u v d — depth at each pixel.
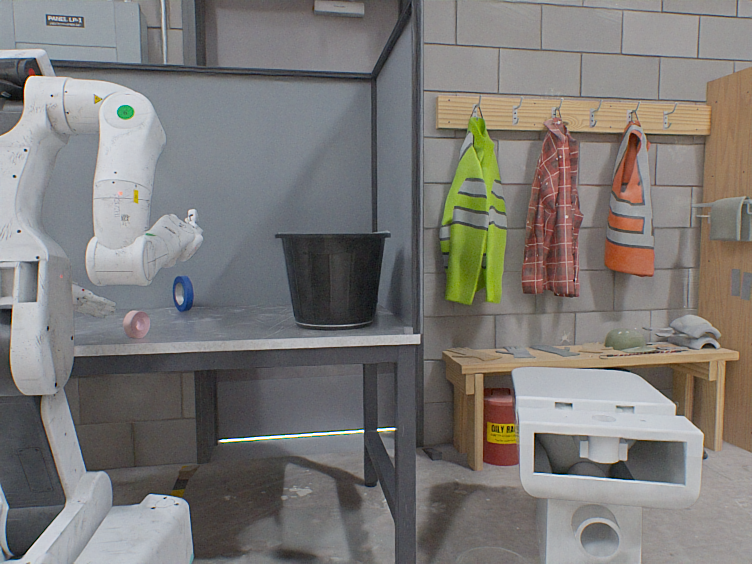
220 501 2.064
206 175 2.041
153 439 2.376
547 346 2.597
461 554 1.710
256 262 2.093
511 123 2.508
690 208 2.755
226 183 2.054
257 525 1.890
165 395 2.371
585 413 1.413
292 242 1.503
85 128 1.019
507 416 2.342
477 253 2.393
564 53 2.567
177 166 2.023
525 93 2.549
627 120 2.603
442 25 2.456
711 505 2.015
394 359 1.464
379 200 2.075
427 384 2.575
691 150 2.721
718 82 2.640
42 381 0.947
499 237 2.504
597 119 2.580
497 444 2.358
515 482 2.207
